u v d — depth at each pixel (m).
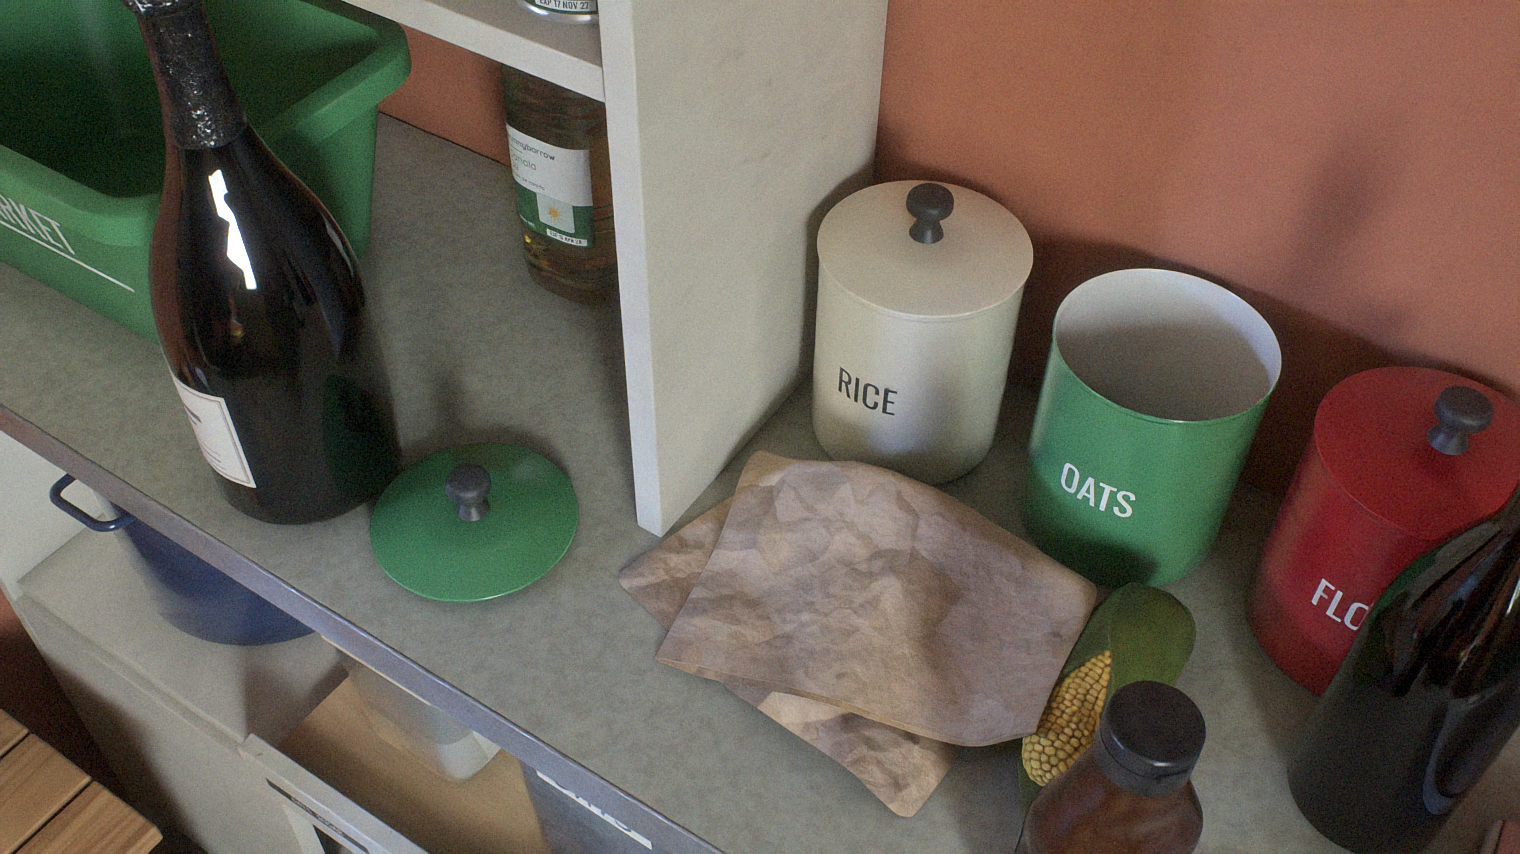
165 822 1.695
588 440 0.921
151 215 0.811
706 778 0.751
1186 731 0.549
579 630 0.816
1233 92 0.744
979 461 0.904
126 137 1.146
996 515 0.880
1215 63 0.740
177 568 1.215
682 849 0.743
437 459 0.894
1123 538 0.806
